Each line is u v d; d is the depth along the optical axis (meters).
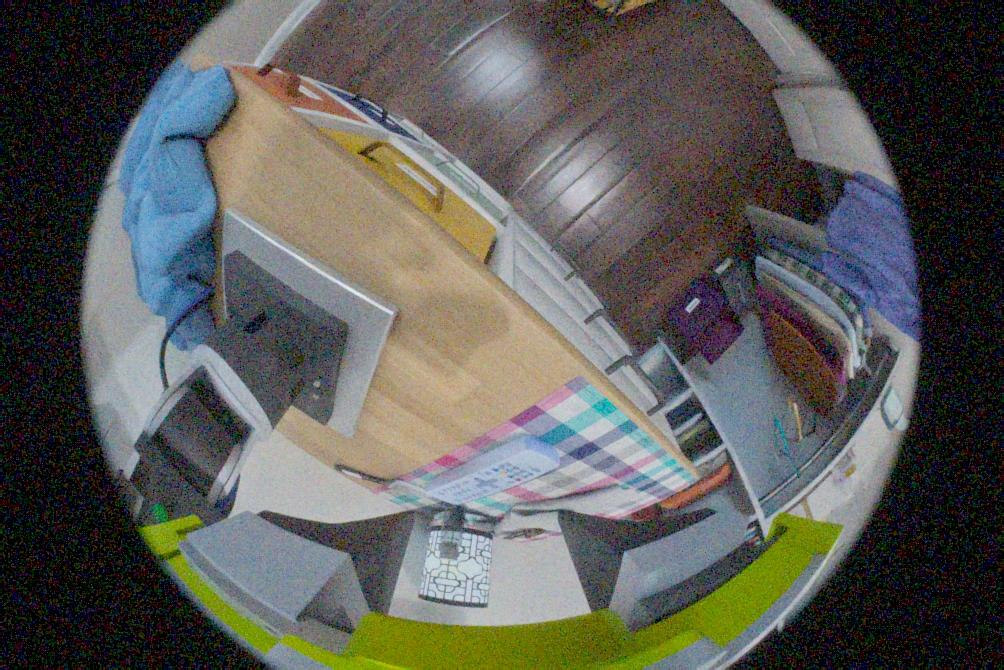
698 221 0.943
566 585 0.437
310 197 0.136
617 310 1.202
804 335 0.482
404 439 0.258
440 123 0.827
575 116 0.788
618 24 0.502
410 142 0.453
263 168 0.120
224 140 0.097
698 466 0.681
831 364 0.358
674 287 1.120
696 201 0.898
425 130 0.841
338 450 0.296
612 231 1.018
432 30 0.579
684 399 0.933
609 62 0.633
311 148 0.118
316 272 0.152
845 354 0.277
